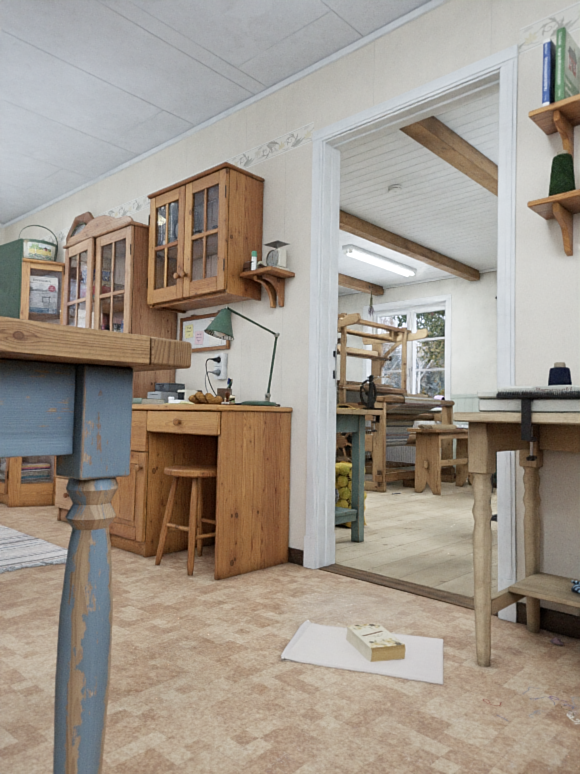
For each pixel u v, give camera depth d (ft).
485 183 12.941
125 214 13.024
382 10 8.092
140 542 9.404
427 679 5.140
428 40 7.930
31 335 1.689
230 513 8.232
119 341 1.895
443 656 5.673
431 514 13.889
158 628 6.240
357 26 8.417
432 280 23.159
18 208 16.233
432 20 7.907
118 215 13.227
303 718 4.467
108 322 13.156
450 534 11.562
